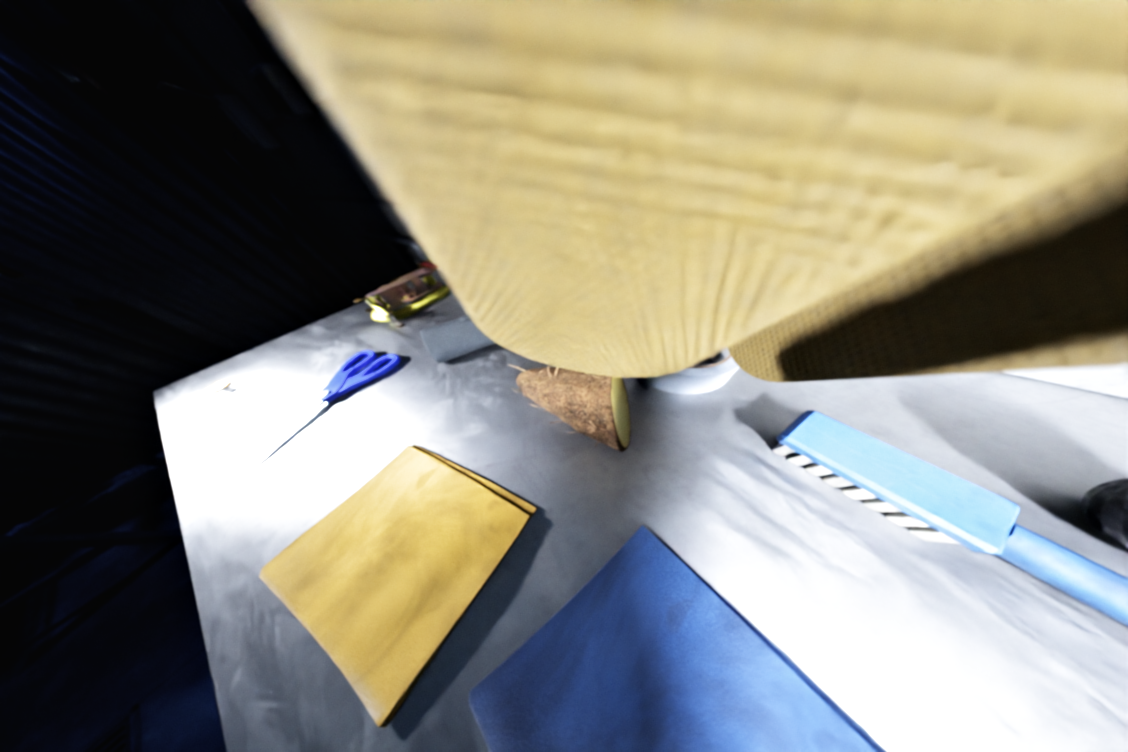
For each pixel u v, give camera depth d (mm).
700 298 63
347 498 223
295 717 142
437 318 439
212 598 186
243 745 137
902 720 122
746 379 275
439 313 451
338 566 186
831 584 157
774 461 212
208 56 578
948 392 239
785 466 208
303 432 289
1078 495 175
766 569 165
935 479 163
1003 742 115
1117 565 150
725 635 142
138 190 874
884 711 124
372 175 607
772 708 124
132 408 1103
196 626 790
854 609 149
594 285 67
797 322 135
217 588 190
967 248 78
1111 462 186
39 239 794
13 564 985
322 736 137
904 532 171
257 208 999
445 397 304
